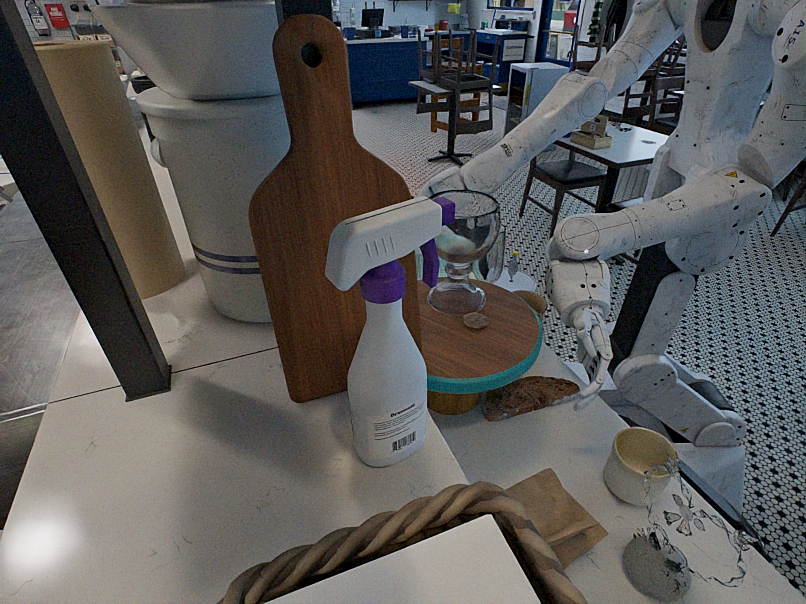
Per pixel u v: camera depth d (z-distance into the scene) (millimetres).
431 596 222
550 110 992
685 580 503
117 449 426
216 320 594
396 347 343
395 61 6908
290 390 456
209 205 493
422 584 227
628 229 789
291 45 345
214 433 440
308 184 388
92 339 563
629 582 529
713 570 540
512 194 4050
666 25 982
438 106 5083
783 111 696
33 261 919
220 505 378
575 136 2686
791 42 649
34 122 327
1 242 991
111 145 535
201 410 465
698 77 888
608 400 1558
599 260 789
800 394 2016
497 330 672
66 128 361
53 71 473
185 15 374
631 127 2960
